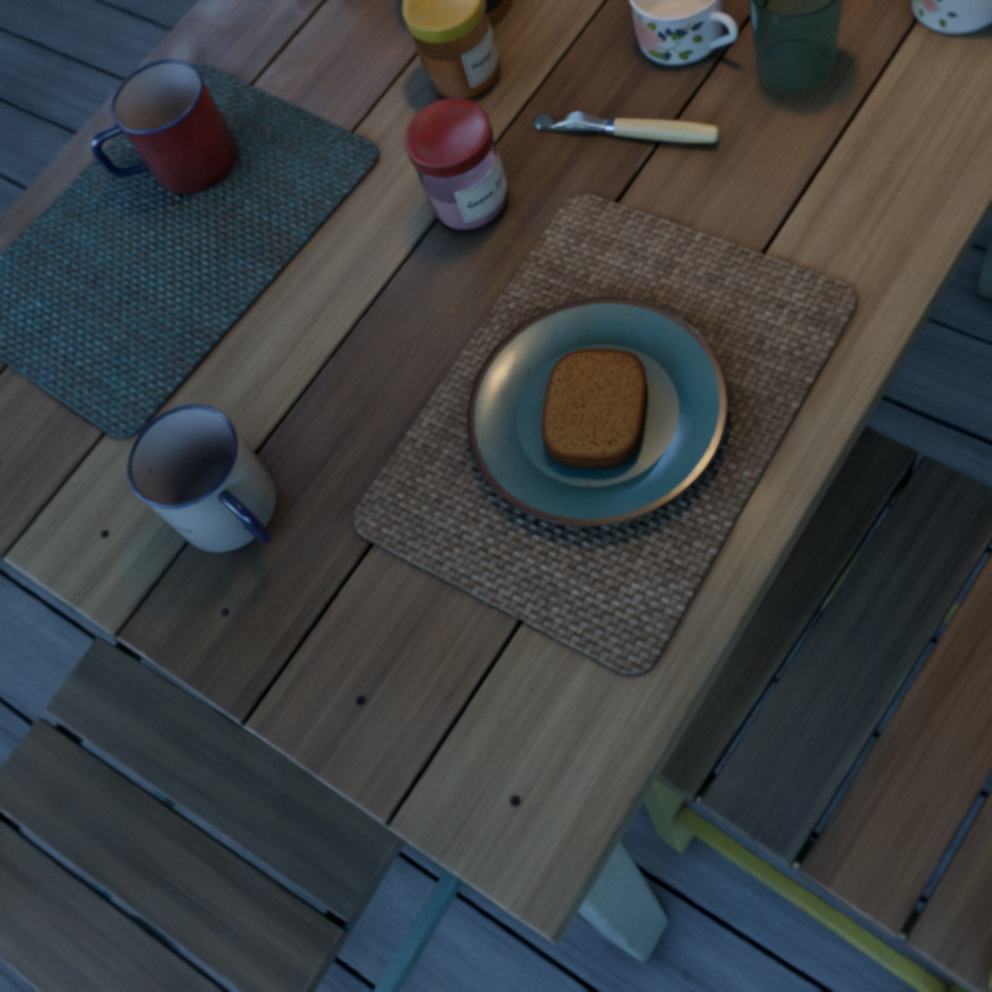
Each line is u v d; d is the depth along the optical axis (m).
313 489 0.929
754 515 0.845
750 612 0.826
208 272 1.048
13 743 1.714
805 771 1.038
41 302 1.072
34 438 1.007
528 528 0.871
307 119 1.110
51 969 1.092
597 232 0.982
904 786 1.016
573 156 1.030
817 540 1.132
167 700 1.192
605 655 0.816
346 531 0.905
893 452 1.157
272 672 0.864
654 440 0.877
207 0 1.223
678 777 1.057
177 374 1.003
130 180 1.120
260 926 1.071
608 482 0.869
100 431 0.997
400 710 0.832
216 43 1.190
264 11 1.197
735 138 1.003
